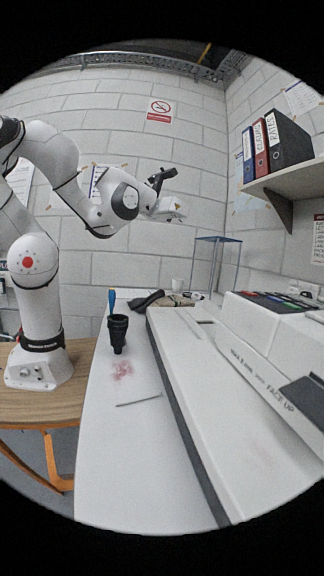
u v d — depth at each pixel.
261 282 0.814
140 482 0.116
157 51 0.600
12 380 0.307
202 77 0.745
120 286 1.116
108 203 0.377
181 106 0.861
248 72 0.478
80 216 0.442
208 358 0.298
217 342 0.323
